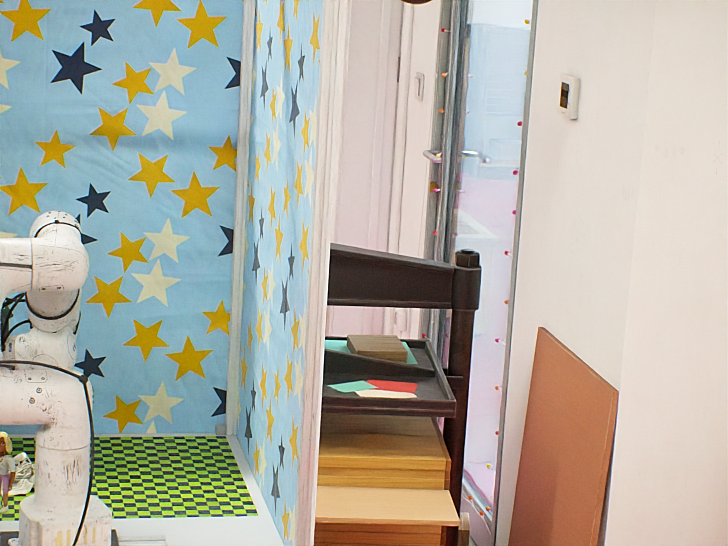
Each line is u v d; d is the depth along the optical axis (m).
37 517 2.528
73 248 2.569
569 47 4.042
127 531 2.825
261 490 3.041
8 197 3.179
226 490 3.042
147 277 3.266
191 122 3.218
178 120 3.212
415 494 3.868
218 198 3.261
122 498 2.972
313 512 2.579
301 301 2.677
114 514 2.895
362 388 3.973
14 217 3.189
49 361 2.749
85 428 2.540
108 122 3.186
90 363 3.281
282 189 2.861
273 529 2.873
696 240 3.634
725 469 3.768
